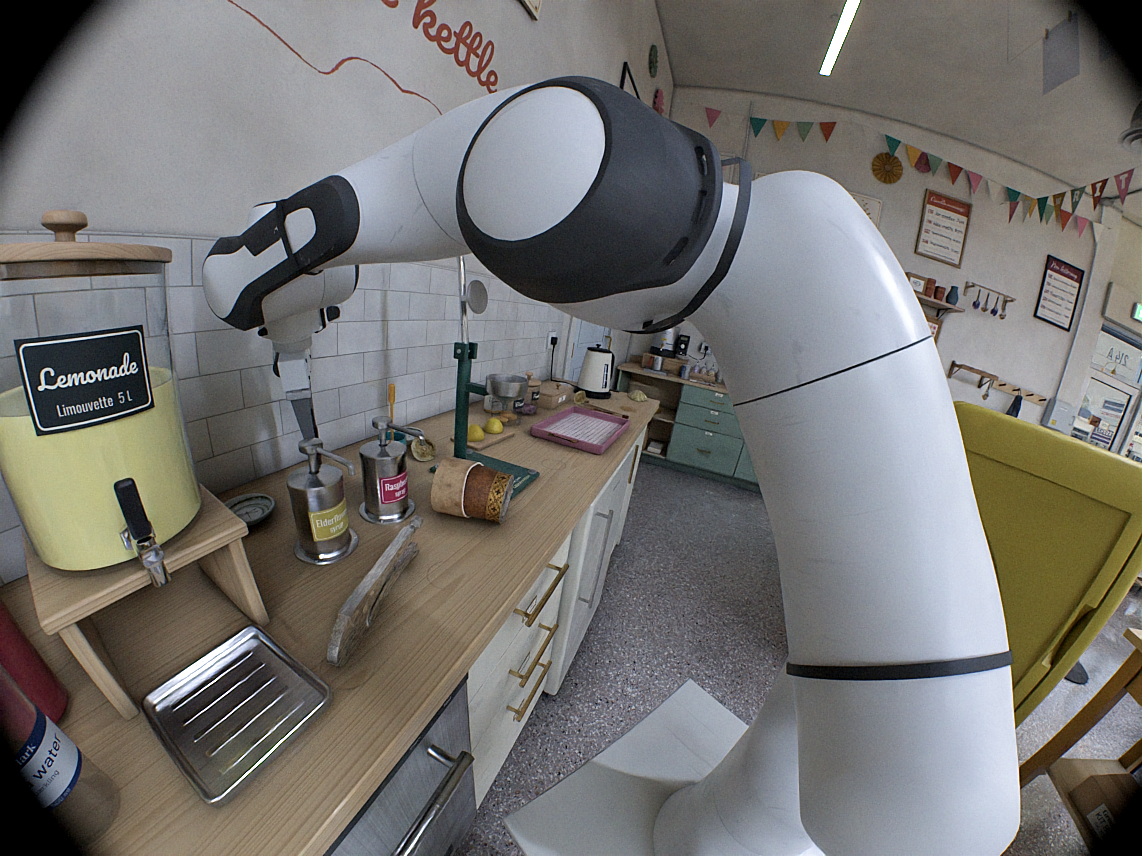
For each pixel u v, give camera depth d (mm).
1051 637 606
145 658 238
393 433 714
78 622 158
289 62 400
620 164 113
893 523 125
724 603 1785
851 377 128
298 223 224
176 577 346
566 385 1651
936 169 2212
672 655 1437
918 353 122
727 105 2704
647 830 299
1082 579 558
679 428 3256
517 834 281
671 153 117
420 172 211
